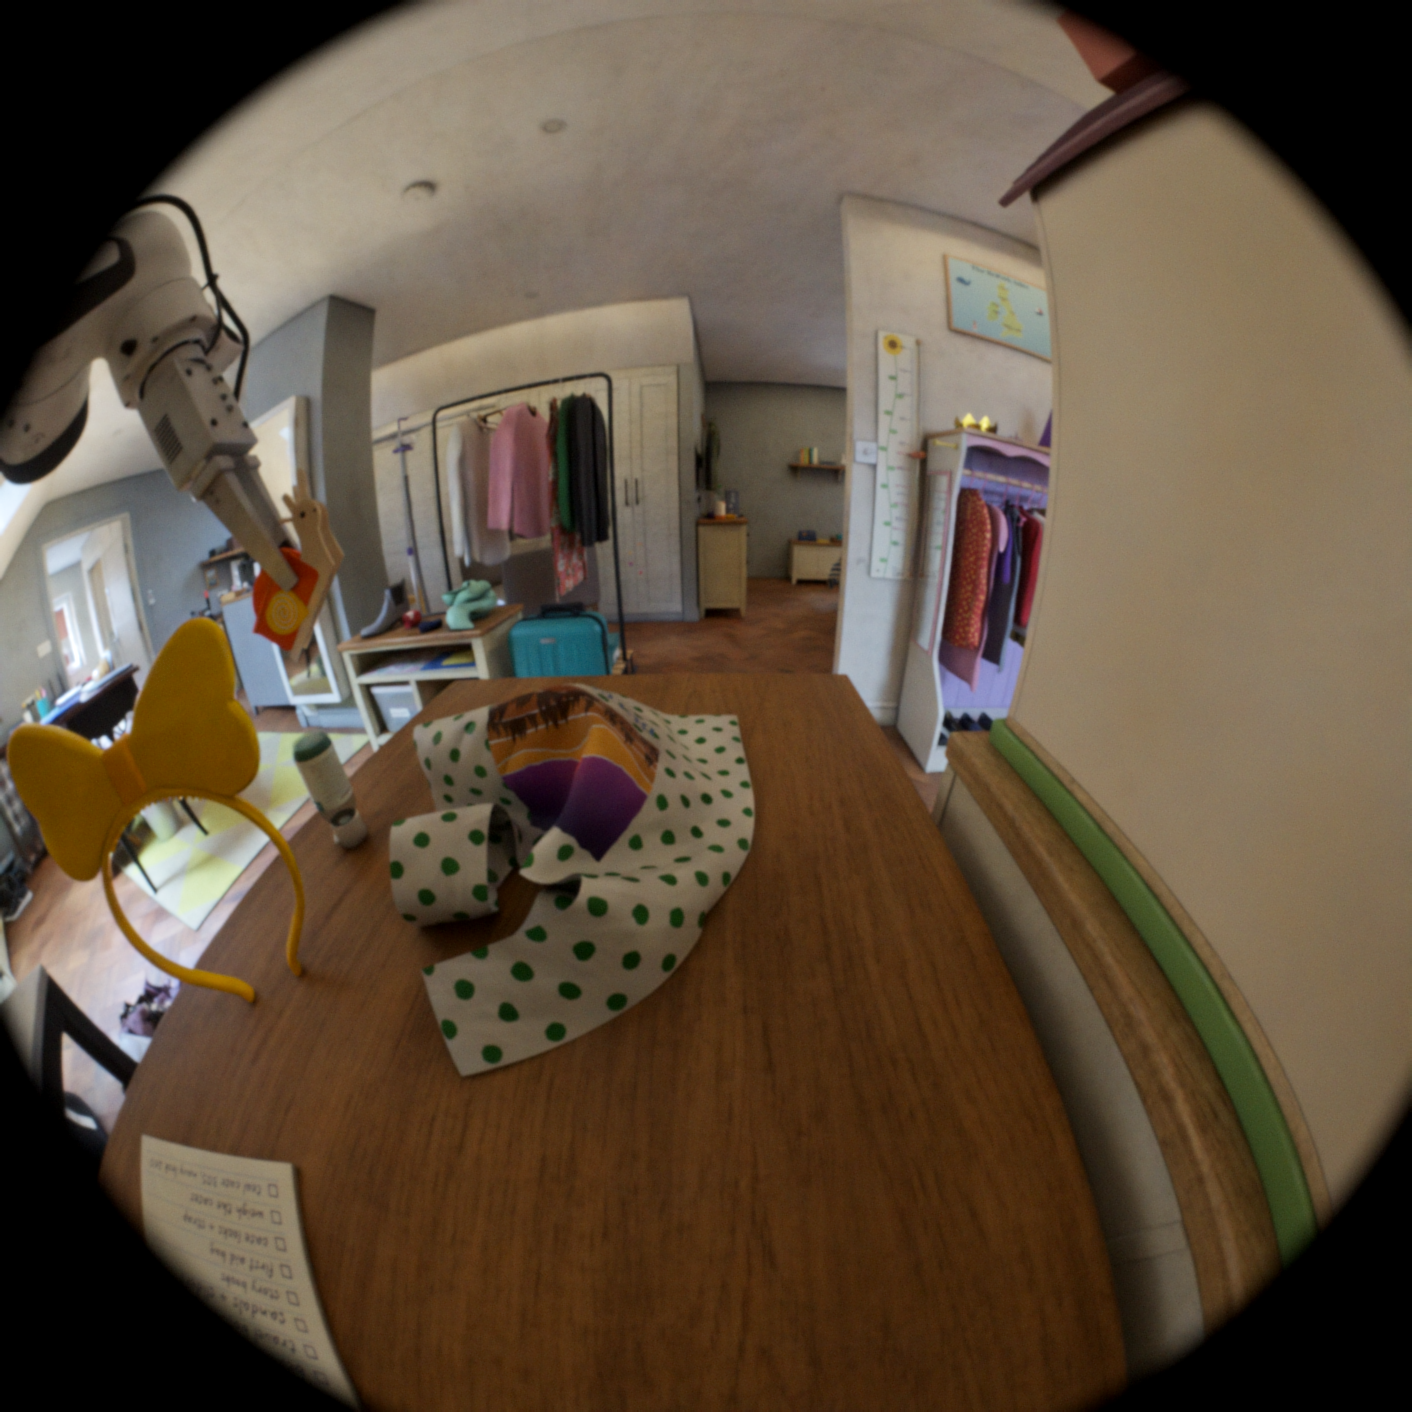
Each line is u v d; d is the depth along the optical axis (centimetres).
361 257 74.9
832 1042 16.7
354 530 165.2
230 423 11.9
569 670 159.5
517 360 230.3
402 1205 7.2
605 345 231.3
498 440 147.1
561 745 27.8
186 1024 8.5
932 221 92.0
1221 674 11.4
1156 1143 6.8
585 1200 9.8
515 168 60.4
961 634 147.8
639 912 19.4
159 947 51.5
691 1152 12.2
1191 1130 5.5
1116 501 16.5
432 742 27.9
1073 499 20.1
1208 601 11.7
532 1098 13.6
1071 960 17.1
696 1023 17.8
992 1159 10.2
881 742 40.3
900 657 183.2
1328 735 5.7
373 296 109.3
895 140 52.2
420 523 302.8
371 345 133.0
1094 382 15.2
